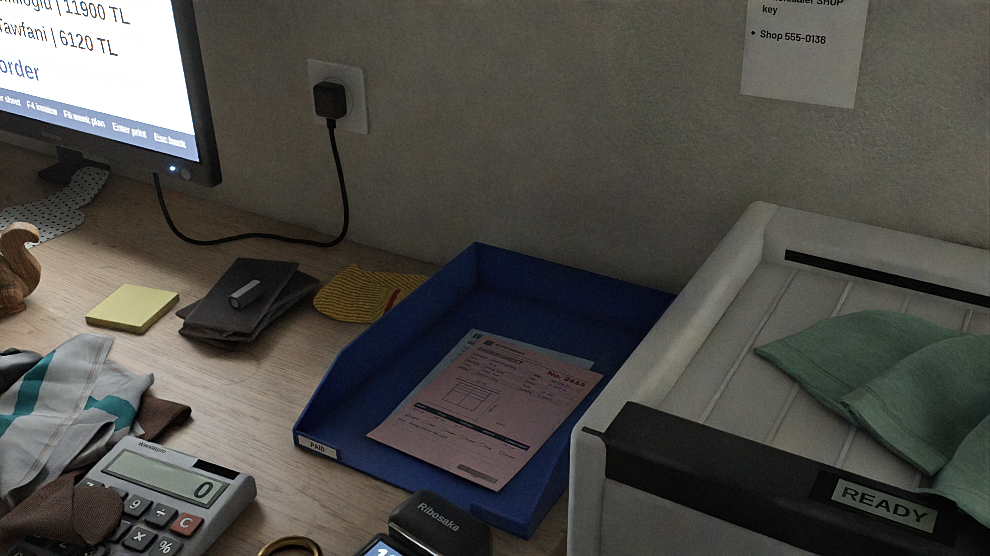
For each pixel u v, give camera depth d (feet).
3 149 5.210
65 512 2.660
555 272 3.668
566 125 3.468
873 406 2.186
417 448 3.027
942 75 2.764
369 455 3.027
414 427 3.128
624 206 3.496
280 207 4.431
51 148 5.137
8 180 4.867
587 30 3.262
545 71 3.414
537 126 3.532
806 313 2.618
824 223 2.863
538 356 3.458
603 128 3.398
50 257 4.178
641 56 3.205
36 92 4.033
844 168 3.027
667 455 1.990
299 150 4.206
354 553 2.559
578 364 3.418
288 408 3.257
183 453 2.930
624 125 3.350
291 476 2.970
